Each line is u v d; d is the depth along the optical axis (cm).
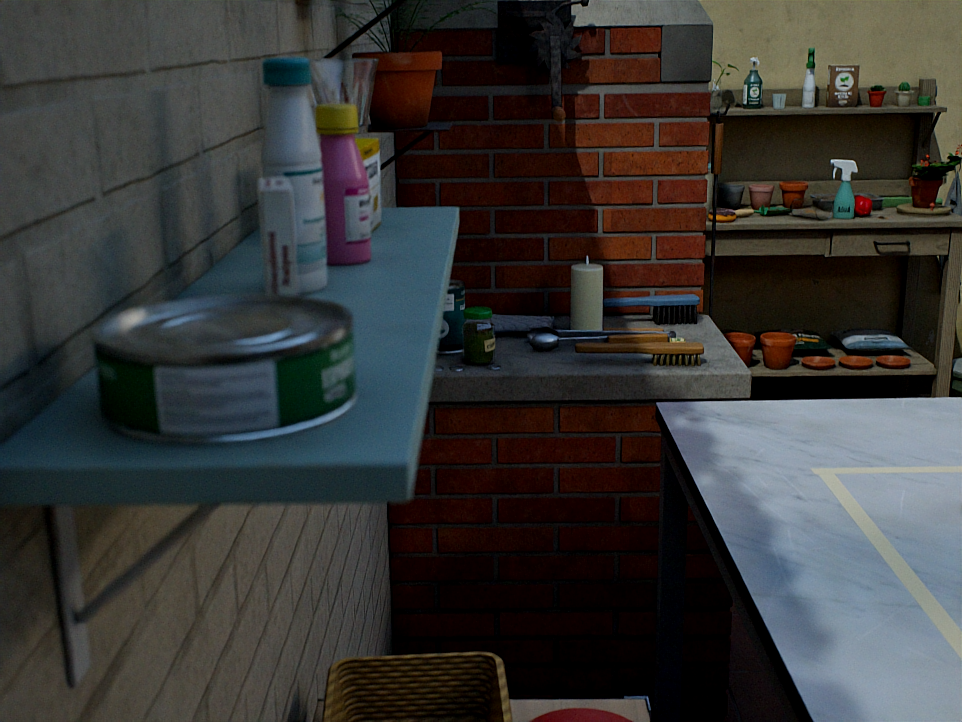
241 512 110.2
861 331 480.8
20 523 59.3
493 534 254.9
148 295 81.5
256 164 118.9
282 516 131.0
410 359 70.1
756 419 204.5
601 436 249.0
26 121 60.6
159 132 84.7
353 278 93.3
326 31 169.8
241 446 55.9
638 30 274.0
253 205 117.2
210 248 99.4
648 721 139.2
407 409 60.9
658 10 275.1
